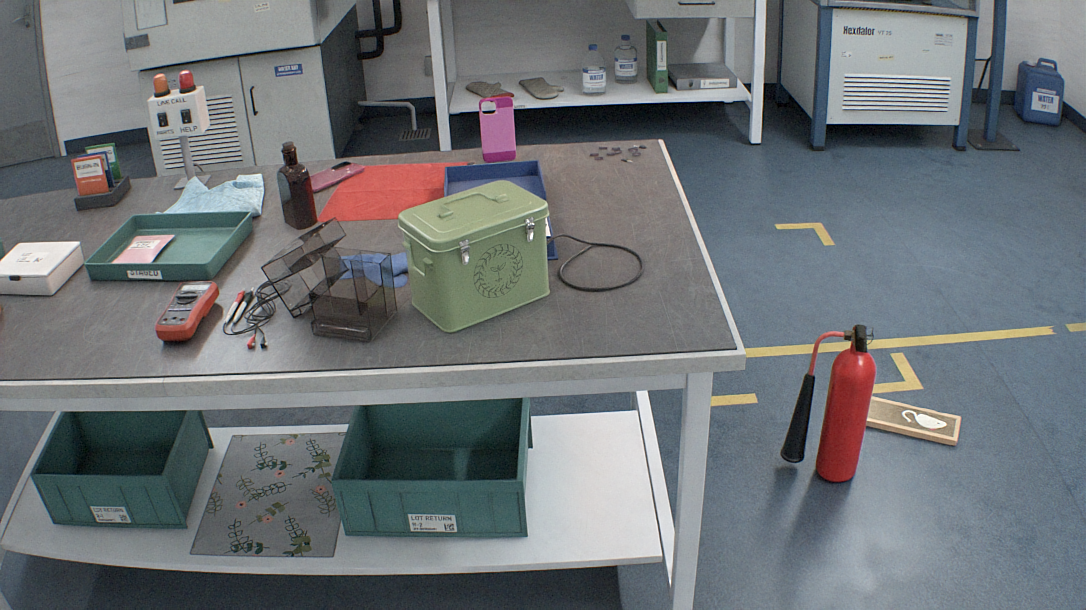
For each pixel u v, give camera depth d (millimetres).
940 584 1916
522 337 1371
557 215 1737
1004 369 2636
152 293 1548
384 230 1716
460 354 1339
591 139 4477
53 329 1452
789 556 2054
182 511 1902
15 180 4681
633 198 1791
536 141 4485
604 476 2033
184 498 1926
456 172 1876
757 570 2024
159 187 2001
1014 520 2060
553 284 1507
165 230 1774
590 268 1549
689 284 1488
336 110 4045
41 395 1319
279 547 1859
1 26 4421
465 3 4639
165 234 1757
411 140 4594
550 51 4796
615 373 1323
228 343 1390
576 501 1966
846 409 2129
